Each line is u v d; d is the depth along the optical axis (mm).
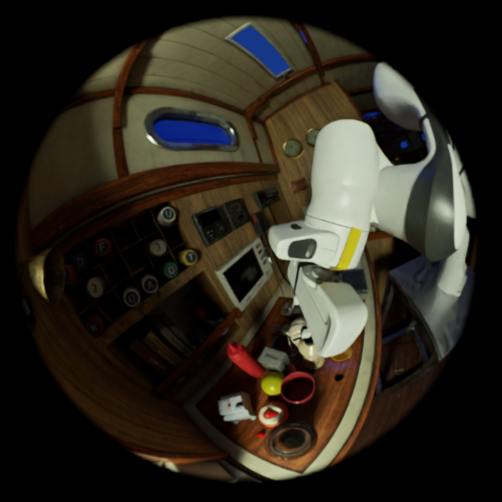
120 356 191
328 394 170
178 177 320
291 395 213
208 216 423
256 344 441
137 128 203
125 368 168
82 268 147
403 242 1231
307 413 144
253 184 667
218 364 383
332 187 110
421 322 131
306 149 681
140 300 256
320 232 123
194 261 371
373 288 379
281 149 771
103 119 104
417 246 59
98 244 183
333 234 117
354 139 76
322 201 125
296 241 126
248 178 626
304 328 191
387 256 636
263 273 595
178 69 136
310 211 143
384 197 92
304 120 569
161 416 111
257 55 144
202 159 403
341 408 112
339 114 420
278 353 298
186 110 300
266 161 755
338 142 87
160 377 296
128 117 164
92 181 152
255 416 178
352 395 129
